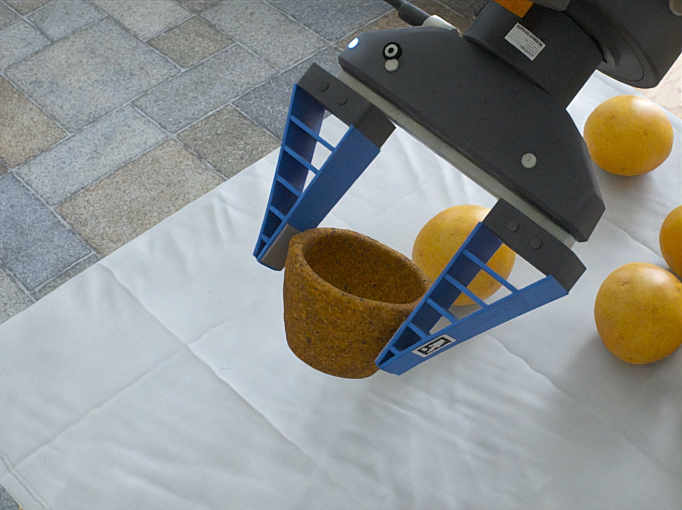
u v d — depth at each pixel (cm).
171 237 64.2
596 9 38.6
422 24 44.8
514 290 39.4
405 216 66.3
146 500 52.5
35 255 163.0
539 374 58.5
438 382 58.0
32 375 57.4
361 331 41.7
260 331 60.0
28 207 169.9
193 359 58.5
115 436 55.0
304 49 199.0
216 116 185.7
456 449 55.1
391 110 44.2
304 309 42.1
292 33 202.3
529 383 58.1
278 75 193.6
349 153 44.4
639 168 66.7
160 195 172.4
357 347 42.2
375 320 41.4
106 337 59.4
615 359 59.3
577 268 40.3
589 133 67.4
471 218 58.8
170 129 183.2
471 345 59.7
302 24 204.4
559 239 40.1
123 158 178.1
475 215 59.0
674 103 74.8
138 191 172.9
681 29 39.9
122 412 56.1
